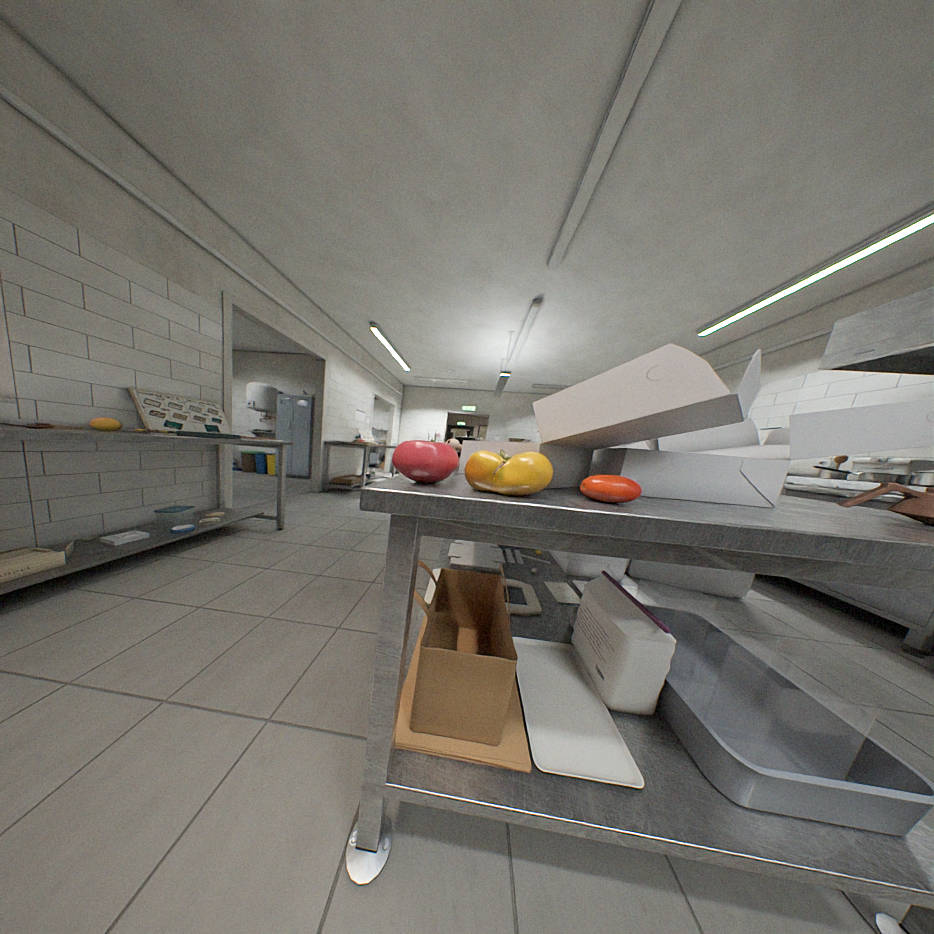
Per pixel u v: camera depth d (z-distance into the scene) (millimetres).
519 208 1302
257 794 456
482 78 857
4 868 361
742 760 361
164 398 1351
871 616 1230
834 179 1064
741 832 345
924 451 1328
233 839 404
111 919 331
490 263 1702
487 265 1723
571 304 2084
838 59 759
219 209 1455
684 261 1553
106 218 1086
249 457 3906
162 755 499
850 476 1467
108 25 809
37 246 934
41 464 1016
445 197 1277
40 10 790
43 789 441
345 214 1420
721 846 331
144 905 342
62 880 356
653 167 1074
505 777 383
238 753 511
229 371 1697
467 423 9650
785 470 358
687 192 1161
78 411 1089
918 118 867
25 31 836
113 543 1099
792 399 1926
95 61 893
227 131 1071
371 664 740
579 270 1699
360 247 1655
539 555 1237
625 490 276
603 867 406
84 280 1051
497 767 394
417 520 299
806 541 233
